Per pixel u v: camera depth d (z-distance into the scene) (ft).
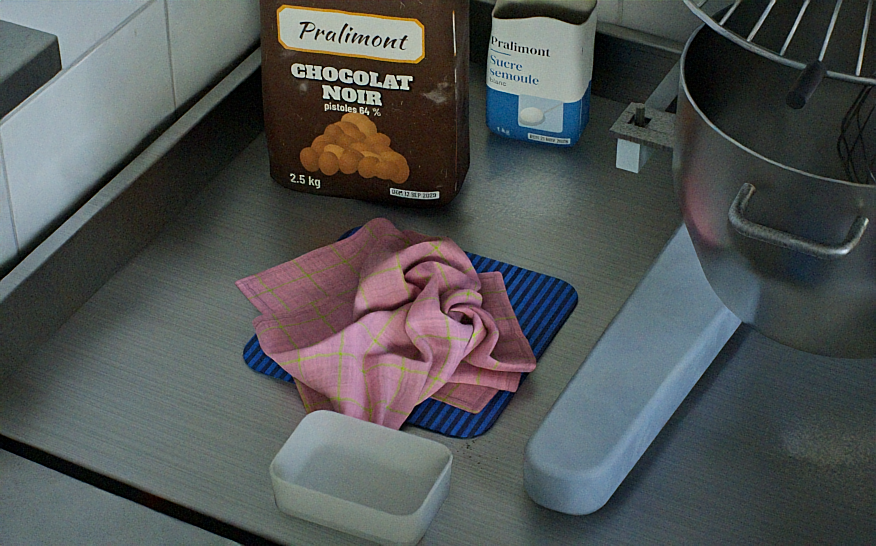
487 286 5.804
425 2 5.655
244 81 6.248
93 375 5.516
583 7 6.268
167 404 5.419
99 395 5.449
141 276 5.870
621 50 6.466
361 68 5.830
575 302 5.749
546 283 5.820
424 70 5.793
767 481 5.163
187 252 5.961
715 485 5.153
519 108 6.319
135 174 5.835
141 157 5.904
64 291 5.640
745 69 4.962
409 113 5.892
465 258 5.757
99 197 5.744
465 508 5.095
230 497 5.131
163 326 5.685
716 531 5.020
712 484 5.156
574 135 6.342
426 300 5.460
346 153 6.037
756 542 4.987
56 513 5.085
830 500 5.103
